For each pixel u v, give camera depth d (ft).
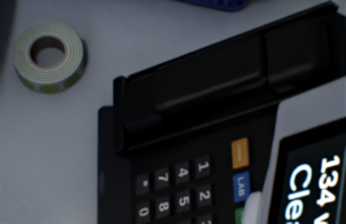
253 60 2.151
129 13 2.646
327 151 0.958
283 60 2.129
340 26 2.175
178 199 2.278
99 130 2.470
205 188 2.240
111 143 2.447
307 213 0.947
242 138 2.222
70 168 2.469
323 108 1.008
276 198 0.999
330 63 2.149
